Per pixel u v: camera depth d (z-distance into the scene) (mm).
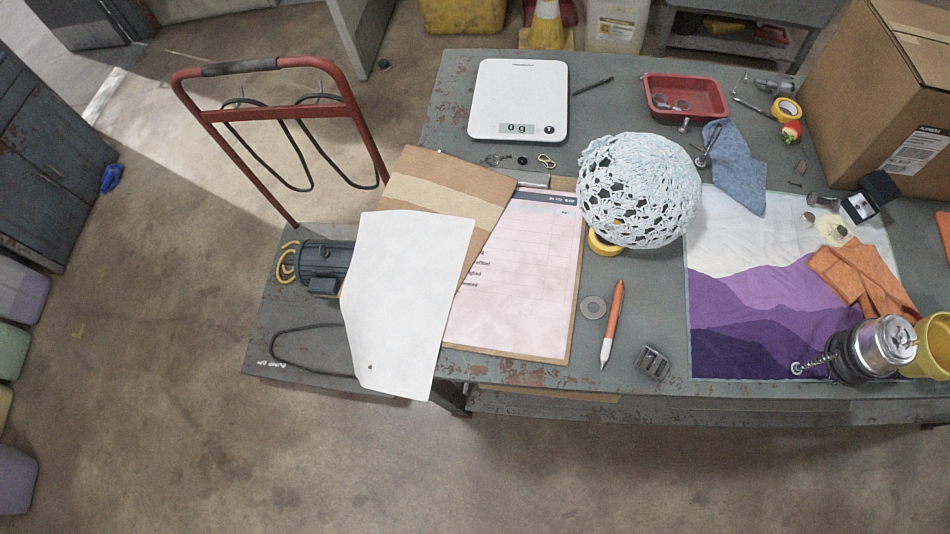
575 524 1228
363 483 1336
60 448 1438
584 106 802
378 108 2016
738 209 683
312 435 1415
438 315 646
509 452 1344
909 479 1115
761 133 746
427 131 808
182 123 2155
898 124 509
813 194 657
